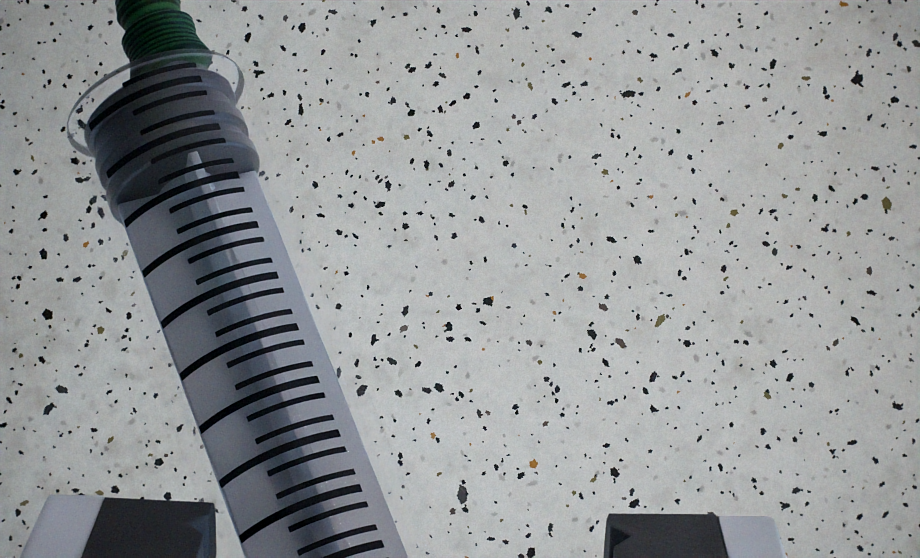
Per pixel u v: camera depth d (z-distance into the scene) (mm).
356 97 513
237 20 516
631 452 500
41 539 195
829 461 499
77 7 516
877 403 501
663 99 512
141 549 194
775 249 507
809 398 502
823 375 502
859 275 506
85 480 499
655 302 505
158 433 501
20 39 515
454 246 507
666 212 508
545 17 516
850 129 511
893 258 507
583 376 502
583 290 506
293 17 516
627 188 509
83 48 515
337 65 514
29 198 509
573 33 515
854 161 510
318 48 514
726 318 504
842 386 502
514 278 506
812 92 513
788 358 503
